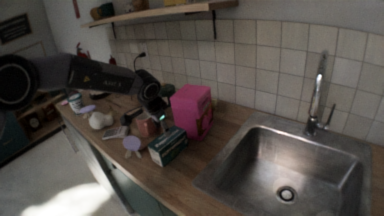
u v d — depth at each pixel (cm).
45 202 154.2
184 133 70.0
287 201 63.6
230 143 71.8
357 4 43.2
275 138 75.5
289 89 73.5
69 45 224.4
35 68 23.6
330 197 59.9
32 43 242.3
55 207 149.5
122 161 70.8
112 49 150.8
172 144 66.3
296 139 69.1
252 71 81.3
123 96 121.6
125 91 39.0
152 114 51.4
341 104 60.8
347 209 46.9
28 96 22.7
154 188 58.6
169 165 66.7
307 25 57.4
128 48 134.8
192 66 103.1
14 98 20.9
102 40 157.5
